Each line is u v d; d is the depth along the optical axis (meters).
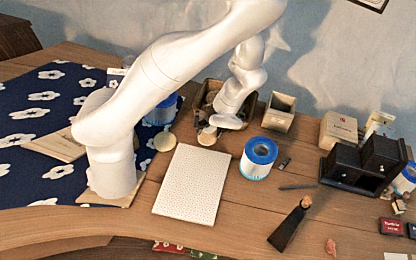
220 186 0.862
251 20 0.449
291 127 1.162
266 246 0.799
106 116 0.510
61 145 0.757
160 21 1.135
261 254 0.777
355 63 1.223
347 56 1.206
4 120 0.791
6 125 0.783
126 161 0.647
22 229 0.657
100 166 0.615
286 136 1.120
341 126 1.154
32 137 0.772
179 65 0.477
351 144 1.122
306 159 1.076
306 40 1.161
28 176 0.715
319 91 1.333
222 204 0.837
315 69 1.258
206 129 0.933
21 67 0.906
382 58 1.194
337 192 1.025
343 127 1.154
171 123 0.961
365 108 1.377
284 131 1.122
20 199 0.686
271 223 0.854
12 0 1.094
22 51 0.996
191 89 1.103
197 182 0.842
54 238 0.666
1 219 0.666
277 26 1.121
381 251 0.921
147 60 0.477
